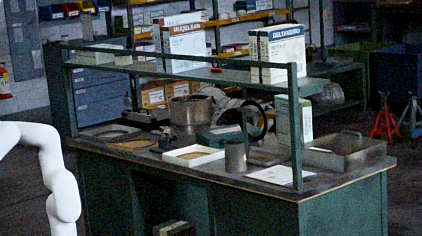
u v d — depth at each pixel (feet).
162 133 13.657
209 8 32.542
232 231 12.375
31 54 28.277
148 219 14.529
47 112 29.093
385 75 28.379
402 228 17.657
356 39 38.815
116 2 30.290
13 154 26.739
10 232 19.365
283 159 12.451
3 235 19.199
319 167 12.020
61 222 10.261
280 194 11.196
